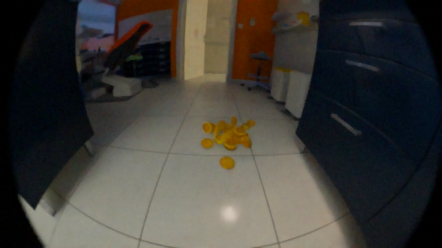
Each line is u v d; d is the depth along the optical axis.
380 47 0.147
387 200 0.117
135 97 1.431
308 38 1.104
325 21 0.349
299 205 0.402
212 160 0.623
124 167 0.496
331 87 0.409
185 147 0.692
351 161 0.300
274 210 0.395
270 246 0.273
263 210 0.398
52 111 0.204
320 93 0.482
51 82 0.176
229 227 0.340
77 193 0.273
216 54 3.245
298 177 0.534
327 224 0.300
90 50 1.461
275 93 1.484
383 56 0.147
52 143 0.202
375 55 0.176
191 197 0.433
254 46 2.060
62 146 0.261
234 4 1.641
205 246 0.275
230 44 2.023
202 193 0.455
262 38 1.984
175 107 1.180
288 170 0.578
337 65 0.357
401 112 0.119
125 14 1.985
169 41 2.151
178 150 0.664
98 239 0.172
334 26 0.311
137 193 0.398
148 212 0.342
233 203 0.425
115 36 2.222
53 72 0.175
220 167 0.586
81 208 0.231
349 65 0.297
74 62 0.285
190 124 0.917
